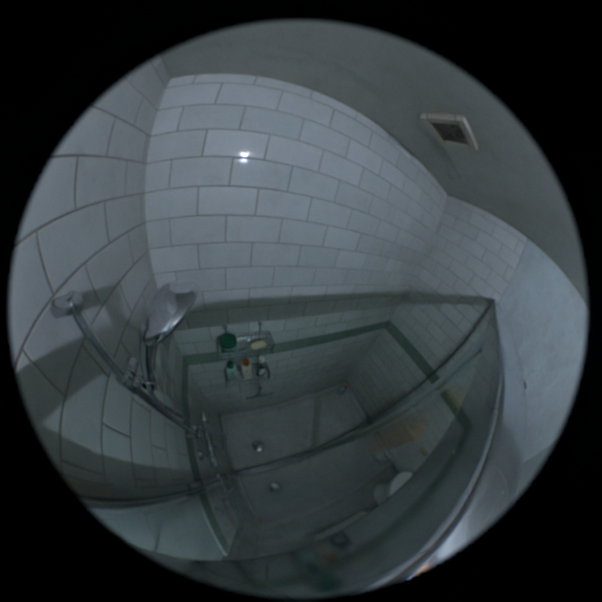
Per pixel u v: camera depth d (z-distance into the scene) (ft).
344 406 5.961
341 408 5.874
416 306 3.871
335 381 6.483
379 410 5.102
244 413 4.974
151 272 1.444
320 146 1.311
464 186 1.441
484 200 1.289
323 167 1.510
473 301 2.358
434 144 0.946
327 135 1.221
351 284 3.006
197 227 1.468
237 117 0.820
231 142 1.010
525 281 1.056
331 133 1.208
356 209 2.037
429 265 3.356
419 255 3.321
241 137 1.007
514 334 1.365
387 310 4.292
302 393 5.909
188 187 1.150
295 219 1.863
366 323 4.225
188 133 0.745
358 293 3.262
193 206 1.305
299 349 3.724
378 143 1.379
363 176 1.711
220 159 1.097
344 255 2.508
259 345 2.703
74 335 0.296
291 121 1.014
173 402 1.550
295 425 5.070
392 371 4.689
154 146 0.652
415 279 3.813
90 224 0.349
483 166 0.604
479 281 2.165
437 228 2.910
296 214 1.824
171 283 0.479
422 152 1.329
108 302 0.656
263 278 2.238
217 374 3.209
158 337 0.386
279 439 4.547
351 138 1.290
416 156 1.559
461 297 2.645
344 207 1.963
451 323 2.929
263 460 3.832
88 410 0.252
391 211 2.240
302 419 5.301
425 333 3.639
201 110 0.605
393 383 4.624
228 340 2.392
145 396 0.727
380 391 5.129
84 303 0.399
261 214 1.675
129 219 0.806
